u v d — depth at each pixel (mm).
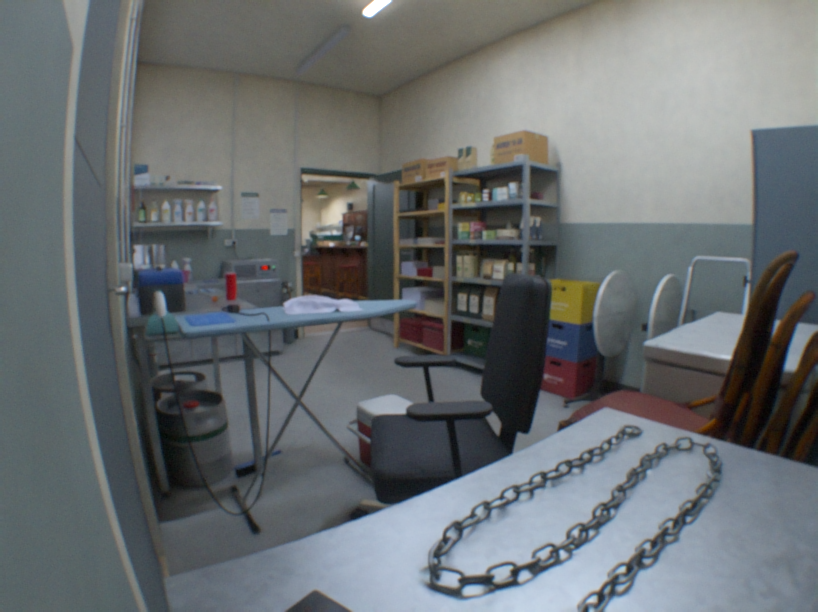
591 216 3149
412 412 1140
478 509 461
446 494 495
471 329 3955
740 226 2221
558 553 364
